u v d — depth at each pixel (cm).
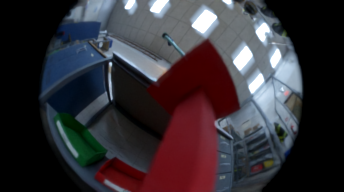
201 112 13.6
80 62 28.6
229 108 24.5
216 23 155.1
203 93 20.5
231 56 212.6
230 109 24.6
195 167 5.4
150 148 75.5
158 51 311.4
